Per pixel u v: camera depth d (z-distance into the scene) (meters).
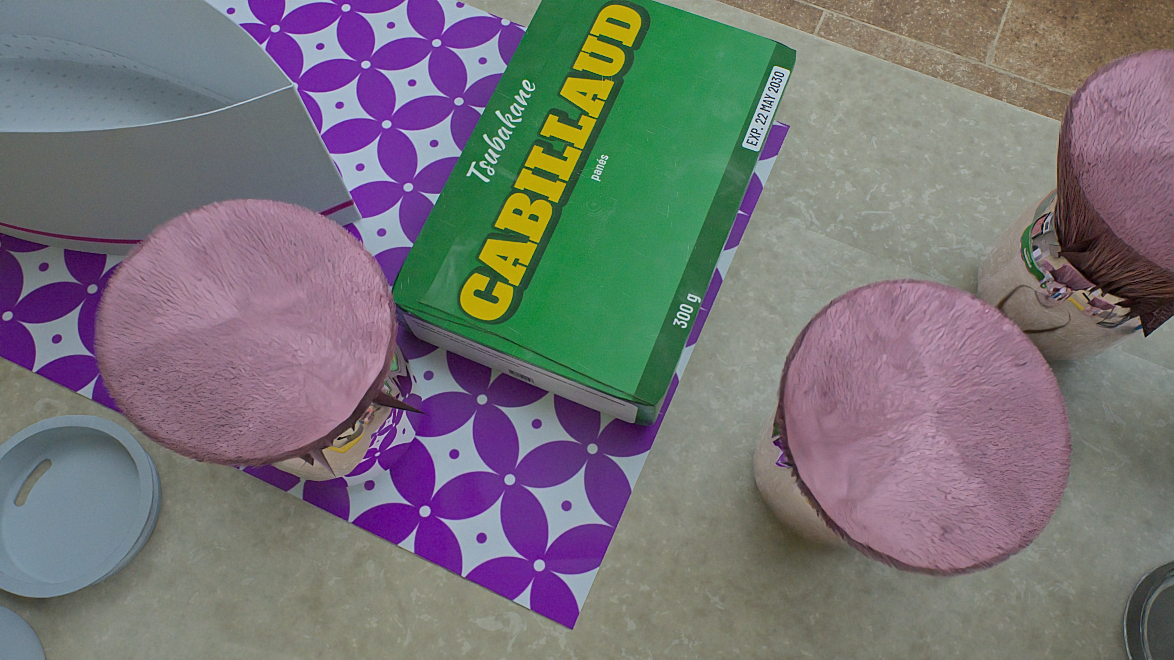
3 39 0.417
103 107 0.403
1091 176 0.279
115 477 0.362
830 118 0.424
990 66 1.521
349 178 0.412
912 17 1.556
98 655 0.341
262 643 0.342
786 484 0.310
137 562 0.353
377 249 0.399
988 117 0.423
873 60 0.435
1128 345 0.383
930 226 0.403
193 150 0.319
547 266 0.357
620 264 0.357
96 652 0.341
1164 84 0.288
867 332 0.261
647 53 0.393
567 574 0.349
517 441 0.368
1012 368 0.258
